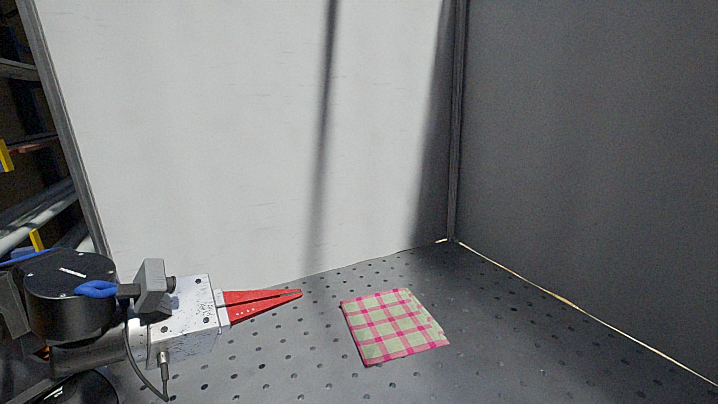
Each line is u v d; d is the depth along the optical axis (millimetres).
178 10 652
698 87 504
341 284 883
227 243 814
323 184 883
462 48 926
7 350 394
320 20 770
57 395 343
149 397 565
